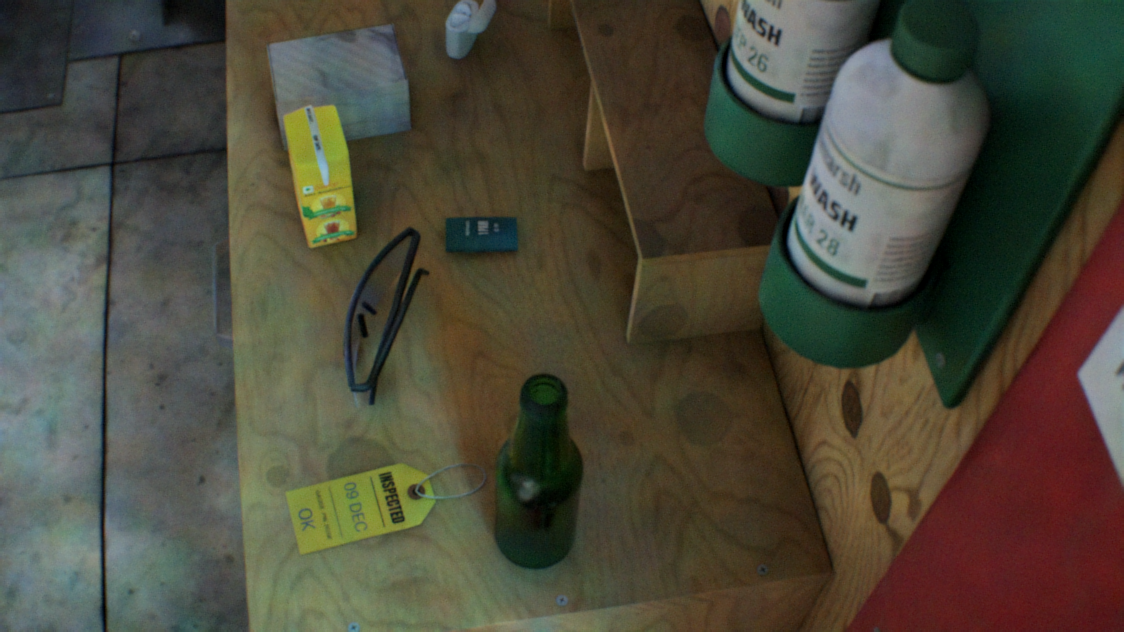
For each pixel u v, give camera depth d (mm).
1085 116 468
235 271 995
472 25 1084
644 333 958
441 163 1063
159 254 2140
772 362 963
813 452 889
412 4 1173
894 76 508
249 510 880
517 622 844
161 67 2393
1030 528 549
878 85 512
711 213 902
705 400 942
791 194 870
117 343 2036
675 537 880
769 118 662
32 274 2109
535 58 1137
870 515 788
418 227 1024
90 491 1885
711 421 933
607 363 958
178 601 1792
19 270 2113
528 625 852
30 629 1754
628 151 932
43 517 1856
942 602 657
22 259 2126
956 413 646
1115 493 474
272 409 926
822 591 900
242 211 1029
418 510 883
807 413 893
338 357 953
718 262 895
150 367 2013
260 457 904
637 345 968
